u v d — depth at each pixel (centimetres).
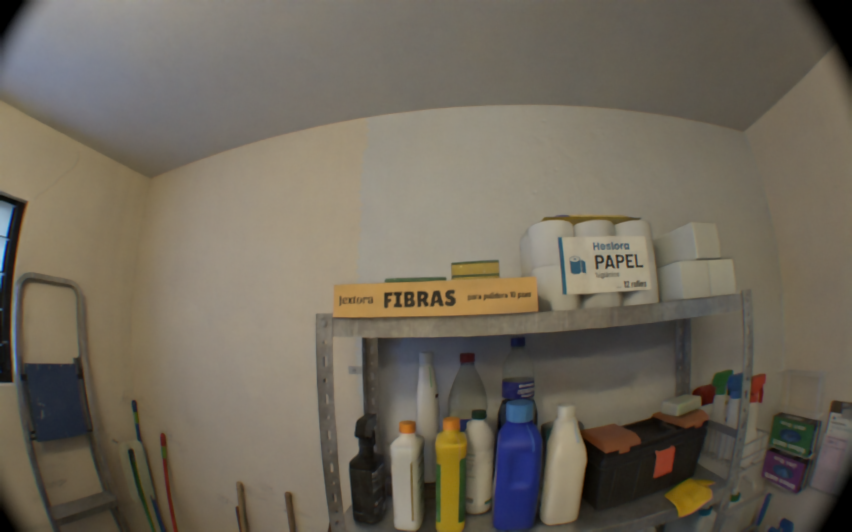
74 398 68.4
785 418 52.9
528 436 55.8
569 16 56.6
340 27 63.8
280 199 106.5
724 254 77.3
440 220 95.5
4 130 34.8
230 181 112.6
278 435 93.3
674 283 56.7
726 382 58.4
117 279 106.4
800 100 40.9
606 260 60.9
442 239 94.5
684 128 85.9
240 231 107.6
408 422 63.1
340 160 104.8
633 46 60.8
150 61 56.6
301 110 97.9
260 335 99.7
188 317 106.6
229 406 97.9
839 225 35.7
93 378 85.4
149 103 73.9
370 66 79.9
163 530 89.4
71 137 71.2
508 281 55.9
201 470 96.1
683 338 75.1
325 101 94.6
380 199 99.8
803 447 38.3
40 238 62.8
